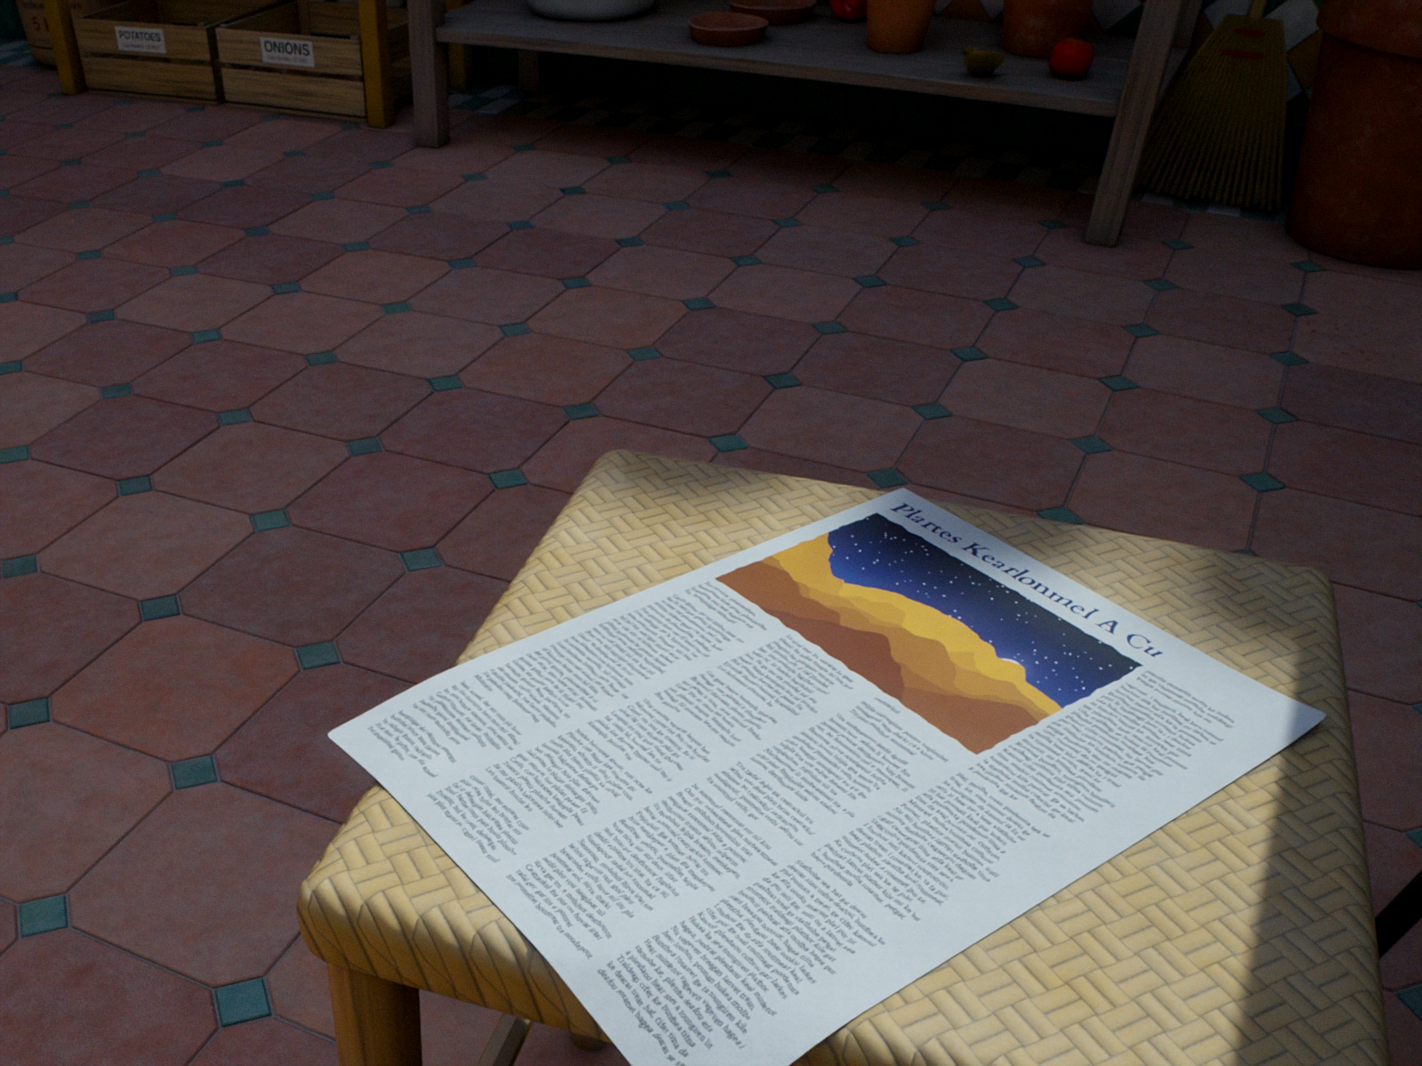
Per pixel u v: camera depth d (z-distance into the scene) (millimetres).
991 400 1620
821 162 2316
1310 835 414
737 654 490
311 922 414
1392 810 1072
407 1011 452
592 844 419
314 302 1897
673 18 2299
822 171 2279
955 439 1547
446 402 1647
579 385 1672
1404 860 1030
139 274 2005
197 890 1042
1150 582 520
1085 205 2138
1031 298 1853
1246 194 2095
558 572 534
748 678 479
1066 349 1726
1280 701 461
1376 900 999
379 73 2459
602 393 1653
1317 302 1838
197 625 1307
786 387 1659
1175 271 1924
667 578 529
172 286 1963
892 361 1707
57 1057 928
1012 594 514
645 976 381
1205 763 440
